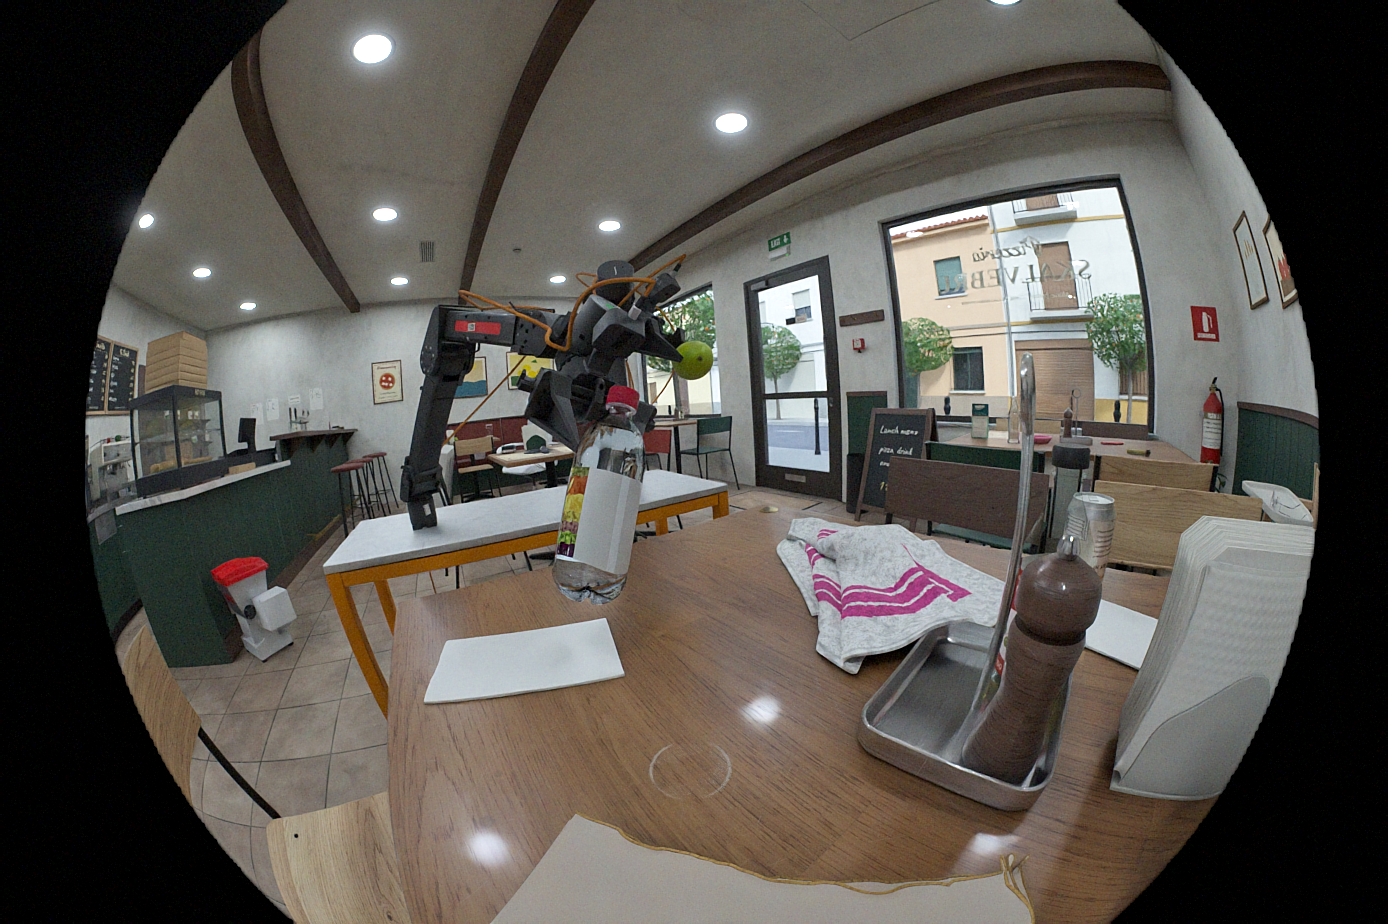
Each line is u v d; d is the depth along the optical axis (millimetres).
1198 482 529
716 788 194
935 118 1568
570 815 169
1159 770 69
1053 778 129
